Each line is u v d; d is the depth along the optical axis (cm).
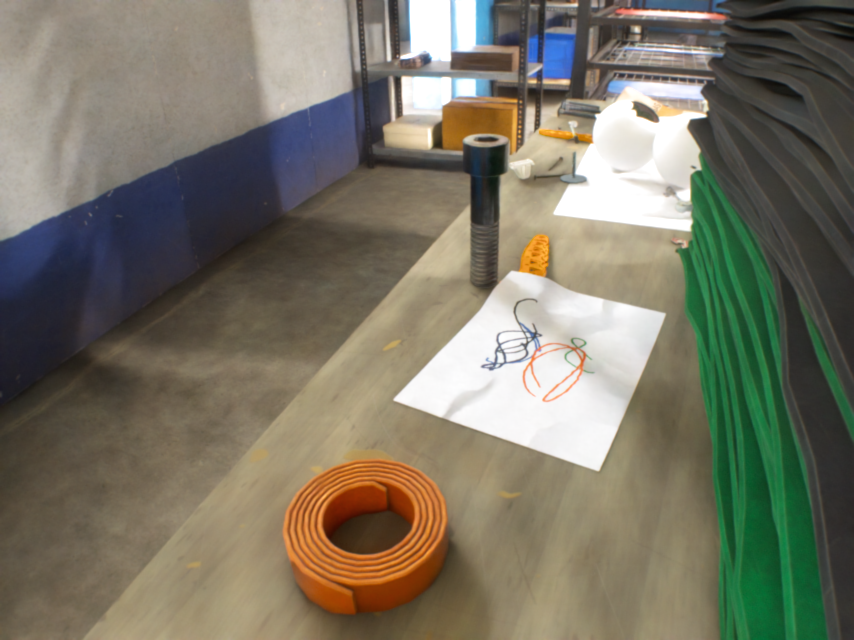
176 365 178.4
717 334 37.5
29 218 161.2
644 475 34.9
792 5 27.0
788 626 15.7
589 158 91.4
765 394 24.2
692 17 143.9
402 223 270.6
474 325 50.1
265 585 29.2
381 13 341.1
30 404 162.5
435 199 296.8
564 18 759.7
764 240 29.3
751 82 38.2
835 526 15.0
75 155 172.2
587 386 42.4
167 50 198.3
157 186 206.7
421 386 43.0
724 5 42.9
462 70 304.7
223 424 154.5
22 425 154.4
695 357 45.1
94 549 119.2
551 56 484.3
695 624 26.4
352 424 39.8
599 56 148.2
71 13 160.0
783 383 21.1
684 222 68.4
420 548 28.2
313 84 288.9
